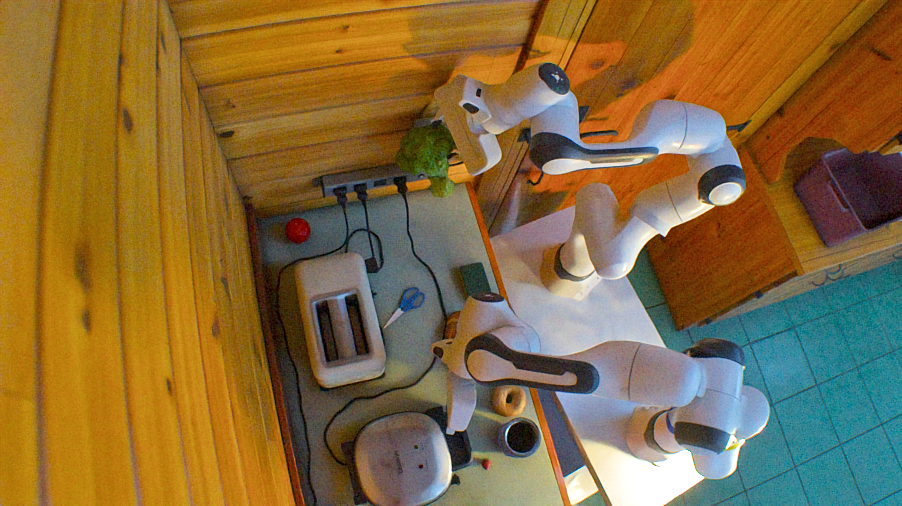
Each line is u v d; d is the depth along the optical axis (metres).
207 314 0.744
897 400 2.518
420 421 1.248
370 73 1.083
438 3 0.955
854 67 1.375
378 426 1.232
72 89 0.390
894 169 1.751
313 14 0.898
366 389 1.356
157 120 0.651
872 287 2.783
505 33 1.076
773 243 1.827
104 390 0.358
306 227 1.439
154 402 0.455
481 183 1.629
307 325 1.221
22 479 0.239
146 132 0.589
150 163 0.589
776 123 1.708
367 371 1.215
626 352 0.947
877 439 2.415
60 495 0.268
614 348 0.962
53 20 0.366
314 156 1.300
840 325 2.651
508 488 1.302
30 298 0.283
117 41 0.518
